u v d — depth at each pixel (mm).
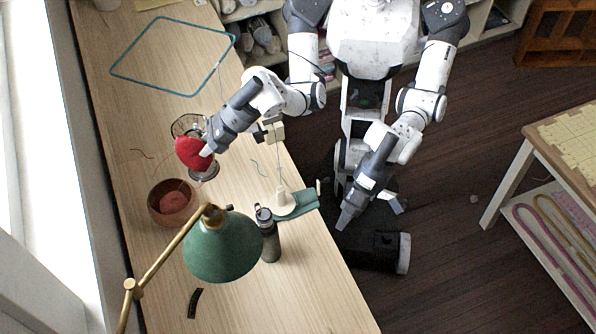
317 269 1487
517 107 3009
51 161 1069
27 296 660
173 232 1573
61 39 1778
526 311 2280
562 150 1857
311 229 1566
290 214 1582
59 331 726
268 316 1407
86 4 2280
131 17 2216
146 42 2113
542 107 3004
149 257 1525
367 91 1707
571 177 1797
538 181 2693
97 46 2107
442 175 2733
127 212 1601
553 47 3071
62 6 2100
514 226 2296
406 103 1380
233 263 991
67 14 2163
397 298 2332
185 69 2010
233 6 2304
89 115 1787
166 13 2226
